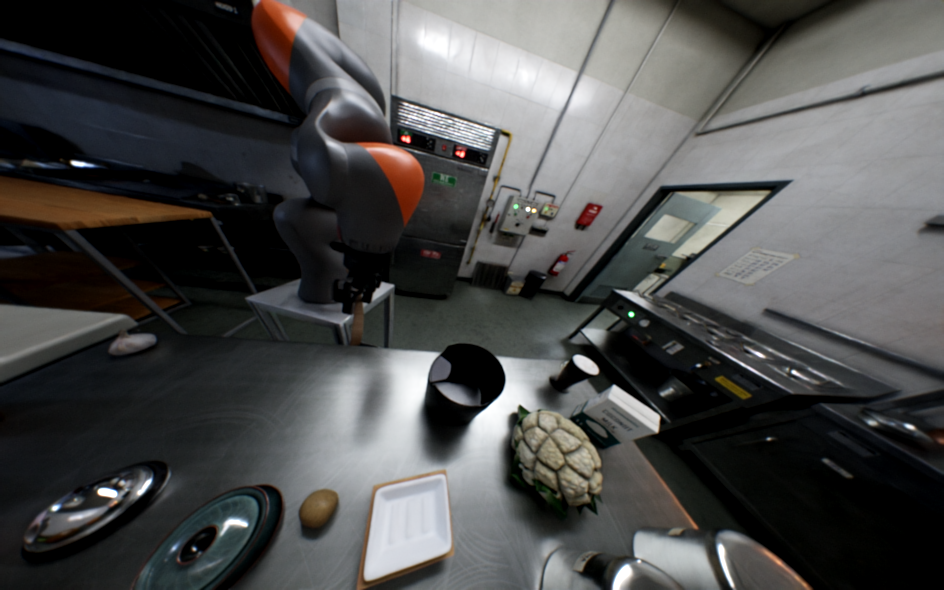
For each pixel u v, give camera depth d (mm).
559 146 1935
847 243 1076
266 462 316
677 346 1231
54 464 271
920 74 967
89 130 1663
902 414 847
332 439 360
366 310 785
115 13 1081
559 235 2589
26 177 1310
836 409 778
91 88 1509
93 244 1663
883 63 1078
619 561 215
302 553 249
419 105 1179
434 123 1237
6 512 233
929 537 606
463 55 1509
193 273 1823
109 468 278
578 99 1714
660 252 2641
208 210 1511
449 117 1221
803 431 828
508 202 2235
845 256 1074
